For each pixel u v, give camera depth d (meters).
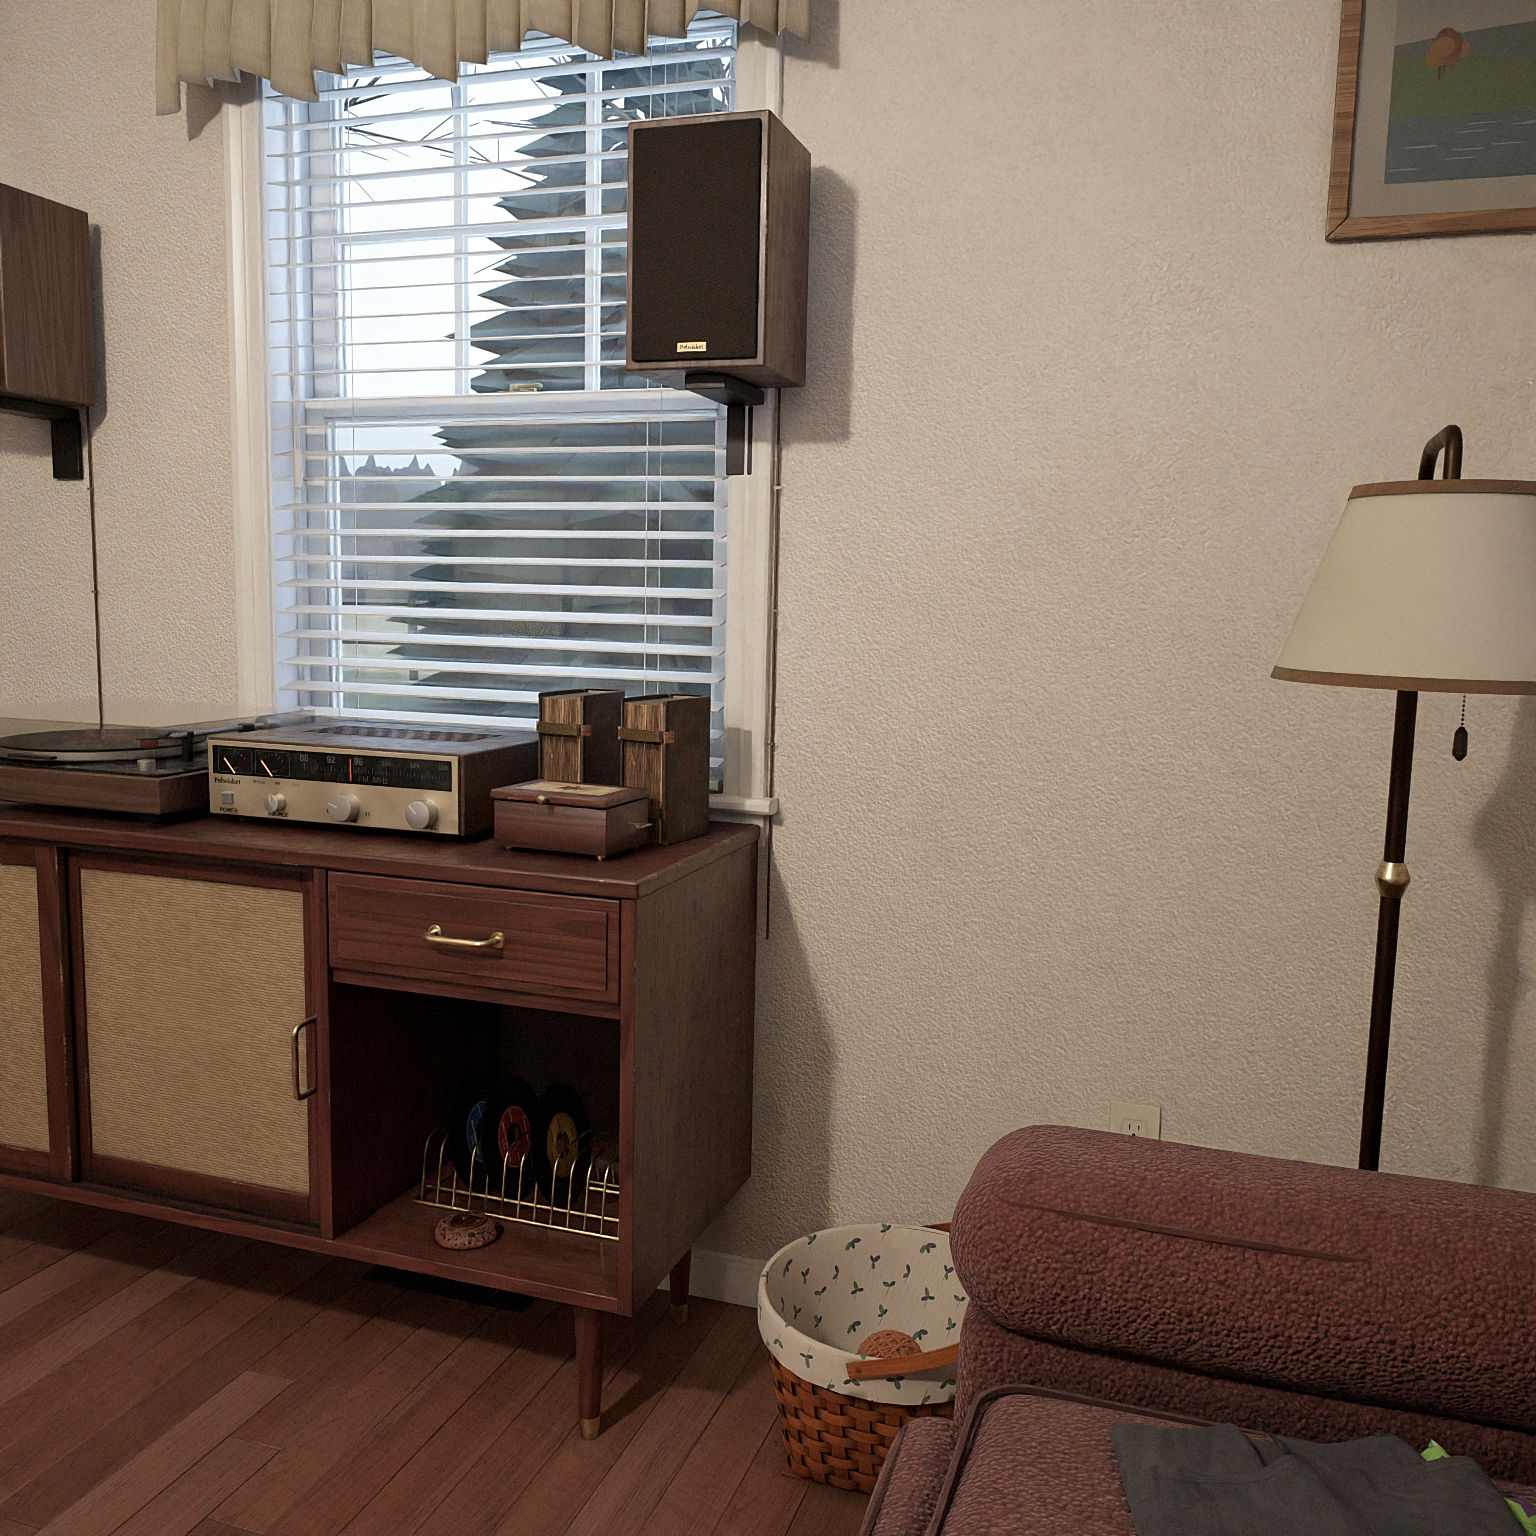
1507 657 1.185
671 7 1.878
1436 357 1.702
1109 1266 1.132
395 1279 2.218
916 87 1.866
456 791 1.805
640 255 1.785
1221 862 1.854
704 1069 1.888
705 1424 1.842
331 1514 1.646
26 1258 2.246
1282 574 1.788
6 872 1.962
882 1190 2.067
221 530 2.314
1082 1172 1.186
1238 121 1.743
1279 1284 1.093
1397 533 1.244
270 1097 1.884
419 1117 2.019
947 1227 1.950
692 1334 2.065
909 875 1.997
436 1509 1.660
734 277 1.748
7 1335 2.017
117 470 2.369
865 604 1.971
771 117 1.722
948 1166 2.029
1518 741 1.722
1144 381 1.815
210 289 2.266
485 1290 2.188
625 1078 1.661
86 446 2.385
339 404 2.302
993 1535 0.960
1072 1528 0.969
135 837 1.855
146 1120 1.960
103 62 2.283
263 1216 1.898
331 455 2.223
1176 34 1.755
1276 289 1.751
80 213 2.266
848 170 1.908
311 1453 1.761
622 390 2.056
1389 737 1.769
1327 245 1.727
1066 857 1.920
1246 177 1.748
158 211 2.281
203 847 1.820
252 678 2.314
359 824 1.860
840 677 1.996
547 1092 1.935
